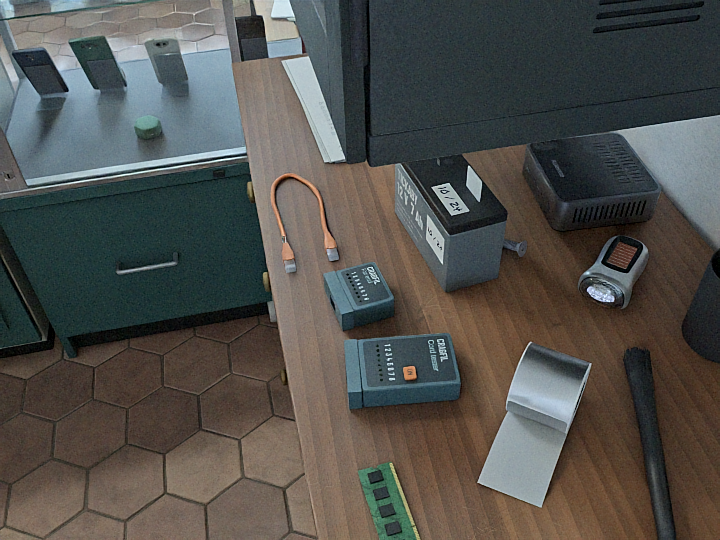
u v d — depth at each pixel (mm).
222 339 1687
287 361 692
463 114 549
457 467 603
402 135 550
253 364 1629
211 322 1718
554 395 585
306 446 622
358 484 594
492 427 631
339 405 653
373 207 862
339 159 931
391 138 550
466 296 749
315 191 880
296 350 702
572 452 610
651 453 589
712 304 641
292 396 662
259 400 1555
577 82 552
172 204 1397
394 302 746
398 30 489
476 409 645
